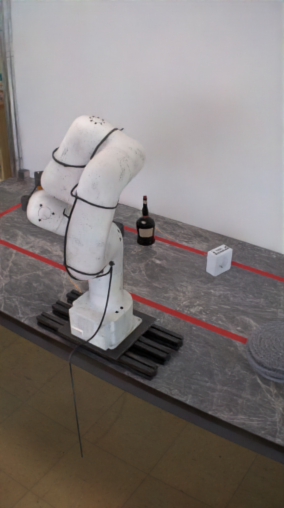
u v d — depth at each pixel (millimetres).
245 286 1407
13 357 2175
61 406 1935
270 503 1536
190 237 1647
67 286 1406
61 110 1819
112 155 874
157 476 1652
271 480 1619
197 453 1738
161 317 1289
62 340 1209
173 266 1497
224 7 1293
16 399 1959
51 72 1762
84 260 949
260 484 1608
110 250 1020
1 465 1673
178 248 1586
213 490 1596
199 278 1442
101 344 1127
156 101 1572
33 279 1434
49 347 1266
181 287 1404
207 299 1355
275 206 1500
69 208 1082
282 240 1539
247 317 1287
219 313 1302
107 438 1801
